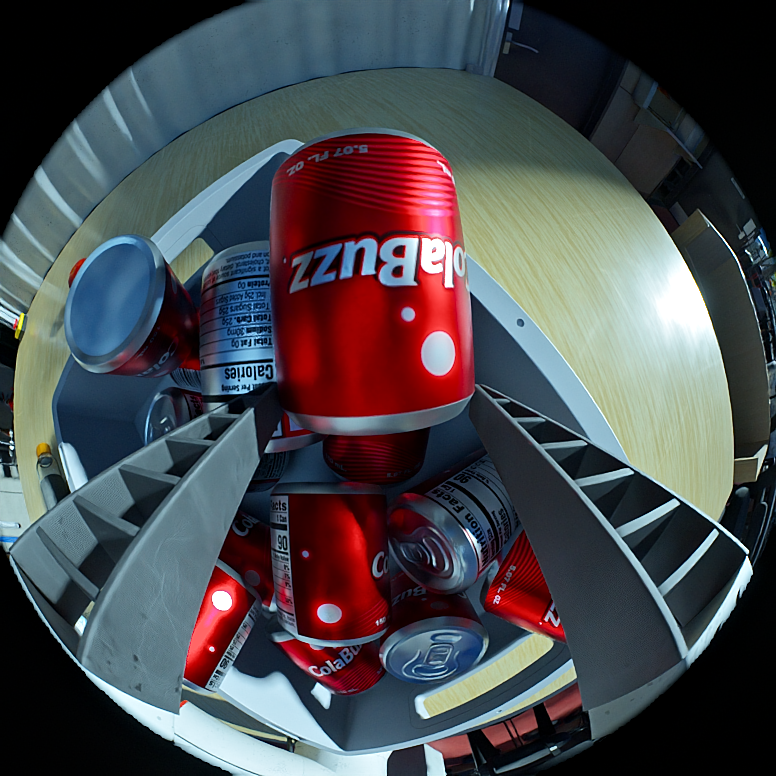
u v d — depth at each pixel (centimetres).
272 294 7.8
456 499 13.0
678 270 25.8
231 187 13.5
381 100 31.2
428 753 52.7
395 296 6.5
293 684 13.0
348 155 5.7
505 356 12.5
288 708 9.6
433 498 13.0
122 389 18.4
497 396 9.1
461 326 7.7
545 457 5.2
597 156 30.2
